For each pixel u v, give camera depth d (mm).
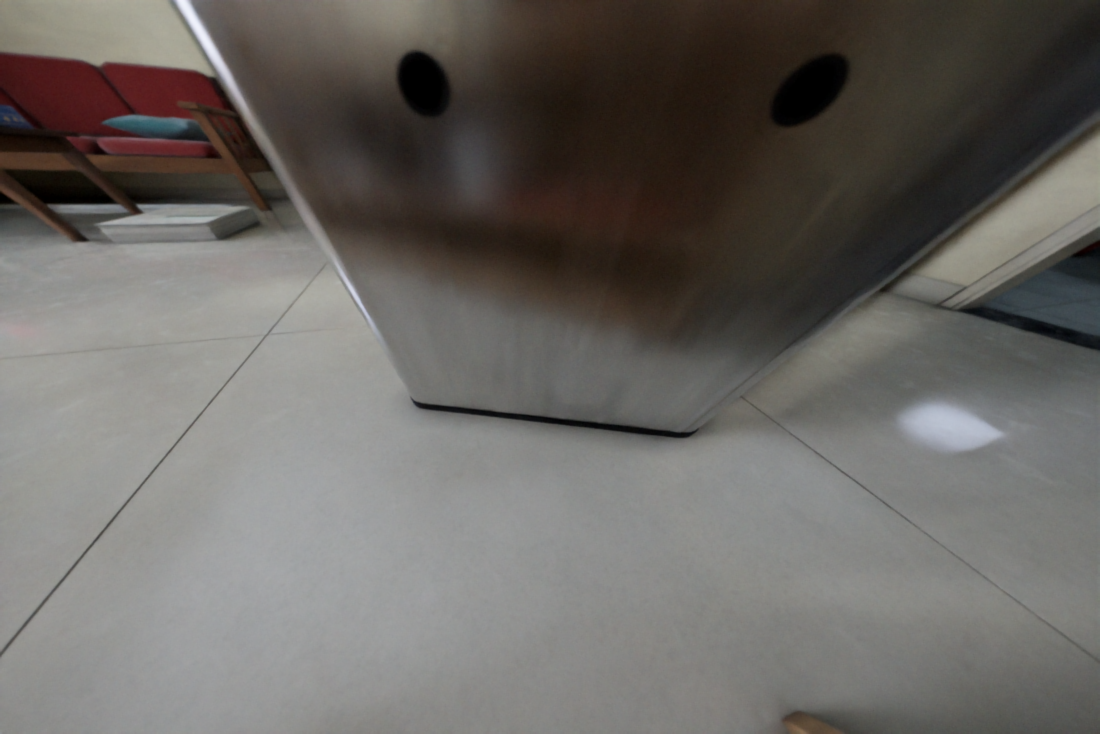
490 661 215
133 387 446
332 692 200
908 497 334
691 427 370
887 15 102
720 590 255
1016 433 424
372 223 193
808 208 154
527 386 339
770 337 230
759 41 110
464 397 383
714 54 114
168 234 1120
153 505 300
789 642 228
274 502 307
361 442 374
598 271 201
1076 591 263
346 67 131
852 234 161
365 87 136
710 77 119
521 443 381
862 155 133
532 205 170
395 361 332
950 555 285
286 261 980
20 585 243
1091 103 112
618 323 239
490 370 321
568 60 121
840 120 125
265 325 617
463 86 132
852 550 285
